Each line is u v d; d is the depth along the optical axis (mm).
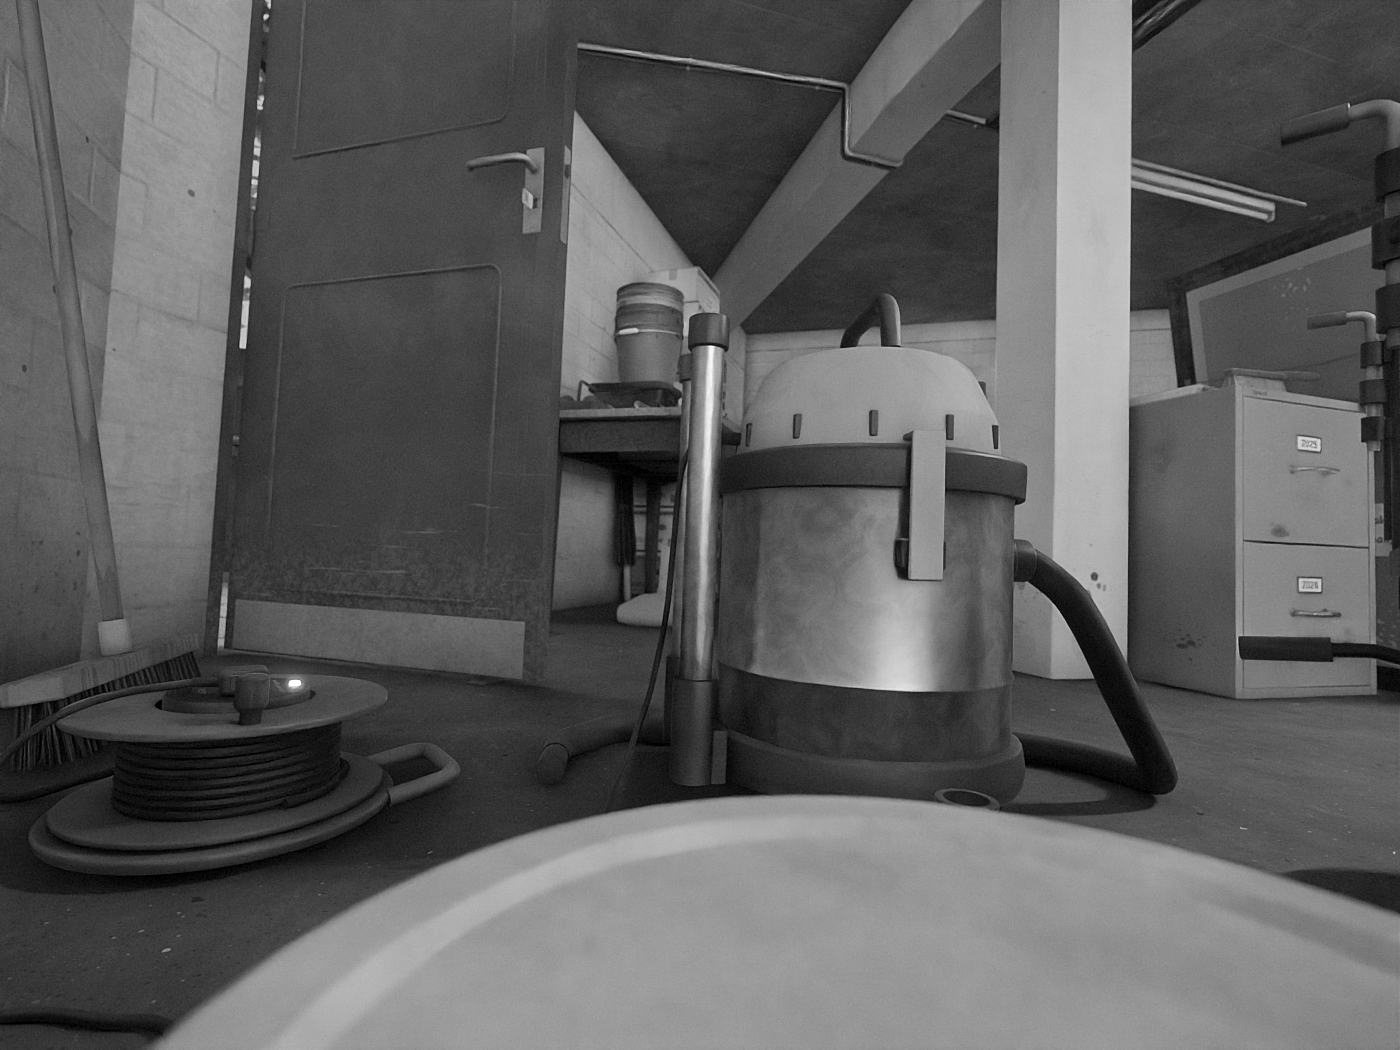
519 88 1450
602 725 965
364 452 1518
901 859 169
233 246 1619
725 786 836
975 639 675
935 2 2329
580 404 2571
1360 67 2708
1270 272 1908
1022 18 1929
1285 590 1606
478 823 696
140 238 1428
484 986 114
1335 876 651
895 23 2564
